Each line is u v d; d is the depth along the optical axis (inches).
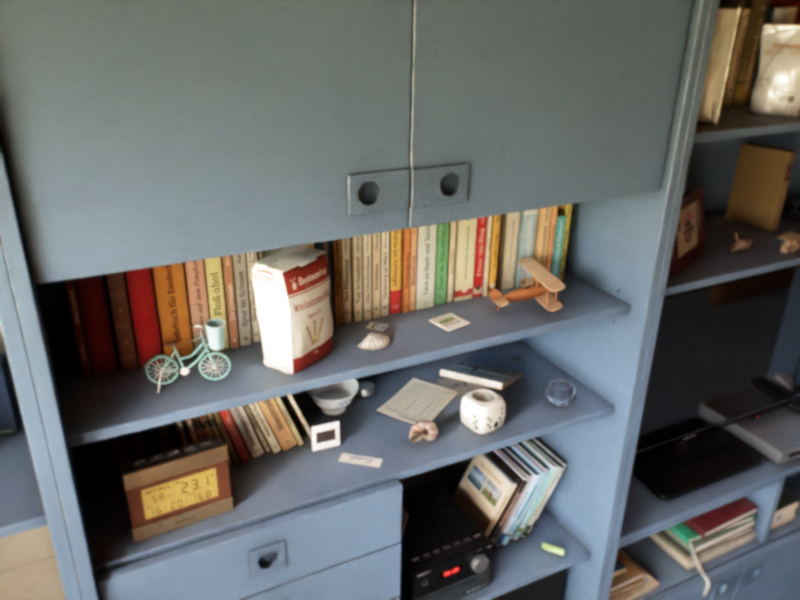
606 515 59.29
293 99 34.28
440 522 58.38
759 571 75.94
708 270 56.70
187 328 43.64
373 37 34.92
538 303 52.26
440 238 49.65
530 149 41.76
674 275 55.65
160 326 42.87
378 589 50.20
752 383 74.57
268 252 44.36
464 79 38.06
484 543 56.32
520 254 53.69
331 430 50.05
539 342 63.29
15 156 29.90
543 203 43.75
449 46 36.94
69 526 36.82
